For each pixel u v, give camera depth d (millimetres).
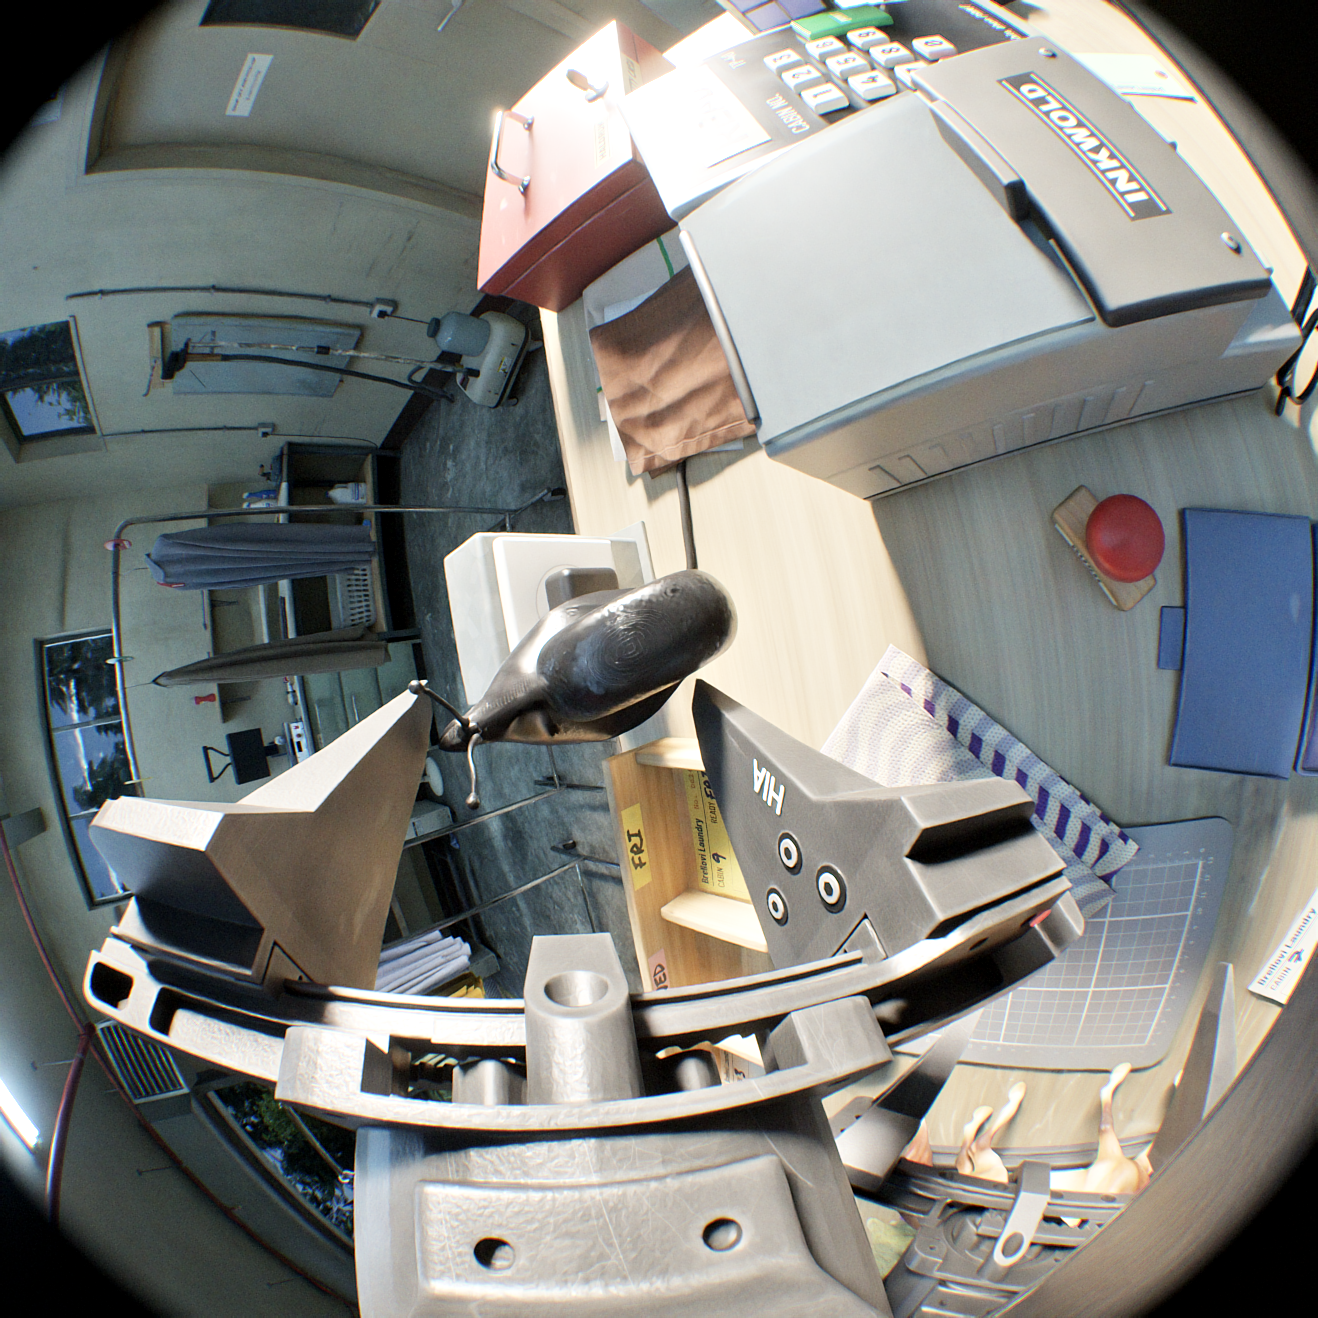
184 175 479
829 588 250
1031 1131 158
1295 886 68
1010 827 60
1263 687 92
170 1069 1154
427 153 999
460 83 728
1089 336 72
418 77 644
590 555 291
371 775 83
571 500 383
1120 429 132
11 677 1199
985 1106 187
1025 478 170
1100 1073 135
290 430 2290
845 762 250
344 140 787
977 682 201
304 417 2229
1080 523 145
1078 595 162
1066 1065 152
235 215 783
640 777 317
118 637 806
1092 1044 143
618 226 252
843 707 253
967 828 56
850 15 67
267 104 466
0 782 1022
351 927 71
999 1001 190
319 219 1014
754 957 310
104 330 812
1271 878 82
